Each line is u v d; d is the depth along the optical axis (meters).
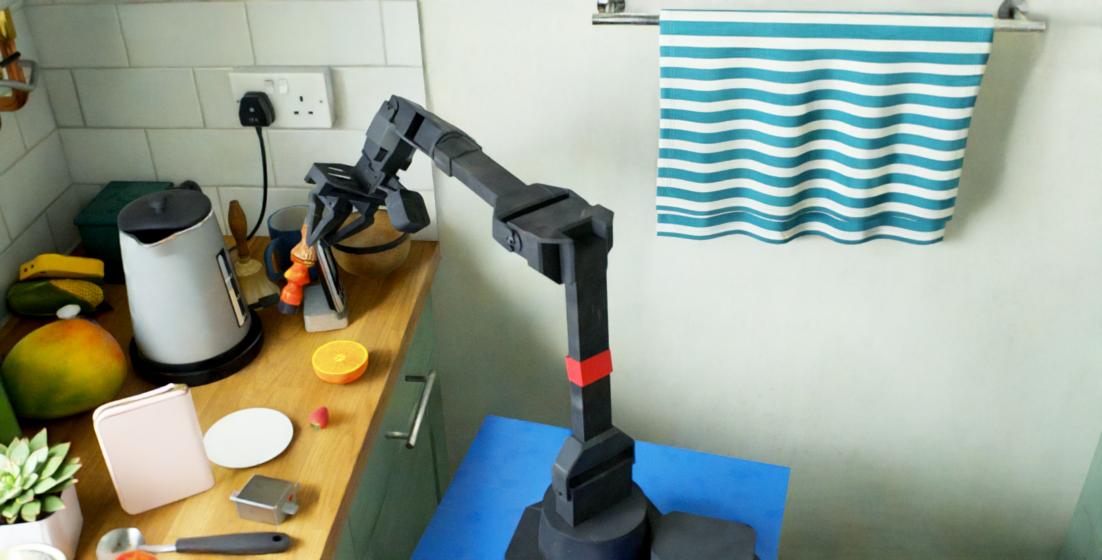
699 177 1.455
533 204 1.116
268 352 1.426
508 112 1.537
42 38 1.553
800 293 1.641
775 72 1.364
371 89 1.534
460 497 1.371
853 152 1.407
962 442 1.759
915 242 1.514
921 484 1.820
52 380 1.251
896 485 1.828
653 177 1.565
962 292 1.603
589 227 1.076
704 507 1.338
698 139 1.426
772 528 1.302
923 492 1.829
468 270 1.696
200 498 1.190
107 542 1.122
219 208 1.680
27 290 1.486
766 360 1.718
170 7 1.502
